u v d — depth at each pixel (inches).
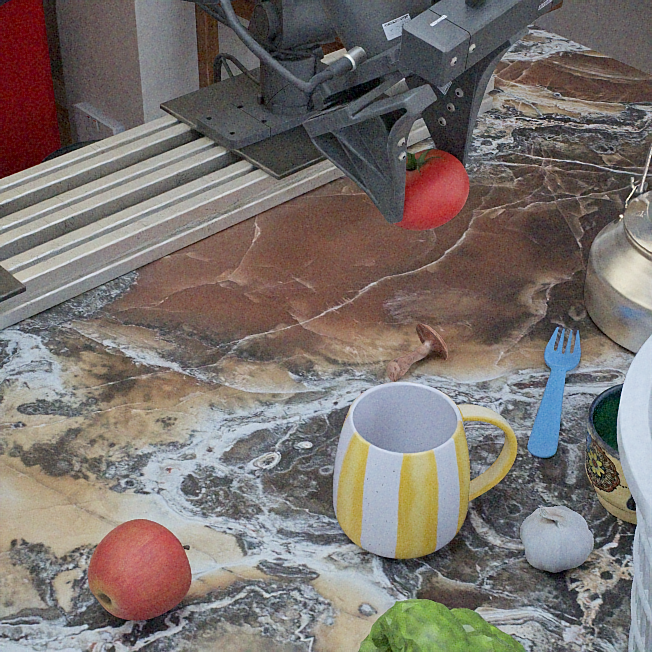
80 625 34.85
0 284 44.14
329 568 36.54
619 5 124.92
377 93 30.44
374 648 29.85
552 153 55.12
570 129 56.80
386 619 28.35
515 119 57.48
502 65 61.73
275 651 34.22
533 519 36.09
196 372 43.38
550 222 50.83
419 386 36.71
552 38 64.16
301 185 51.99
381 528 35.63
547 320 45.79
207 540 37.36
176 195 49.20
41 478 39.32
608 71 61.33
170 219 48.04
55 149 111.39
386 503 35.11
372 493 35.14
